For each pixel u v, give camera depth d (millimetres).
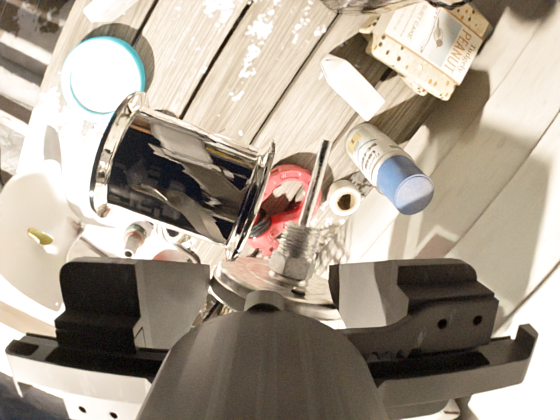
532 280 250
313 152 443
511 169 315
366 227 489
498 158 331
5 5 824
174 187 140
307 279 183
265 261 218
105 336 95
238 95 393
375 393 63
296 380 52
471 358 93
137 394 85
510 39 362
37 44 927
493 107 354
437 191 391
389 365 93
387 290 108
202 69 372
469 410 241
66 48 332
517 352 88
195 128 152
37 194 392
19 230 373
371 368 93
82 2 308
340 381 56
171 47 354
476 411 236
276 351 60
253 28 354
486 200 331
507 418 210
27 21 876
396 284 100
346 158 453
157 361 92
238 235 145
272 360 57
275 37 363
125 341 95
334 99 409
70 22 317
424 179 310
